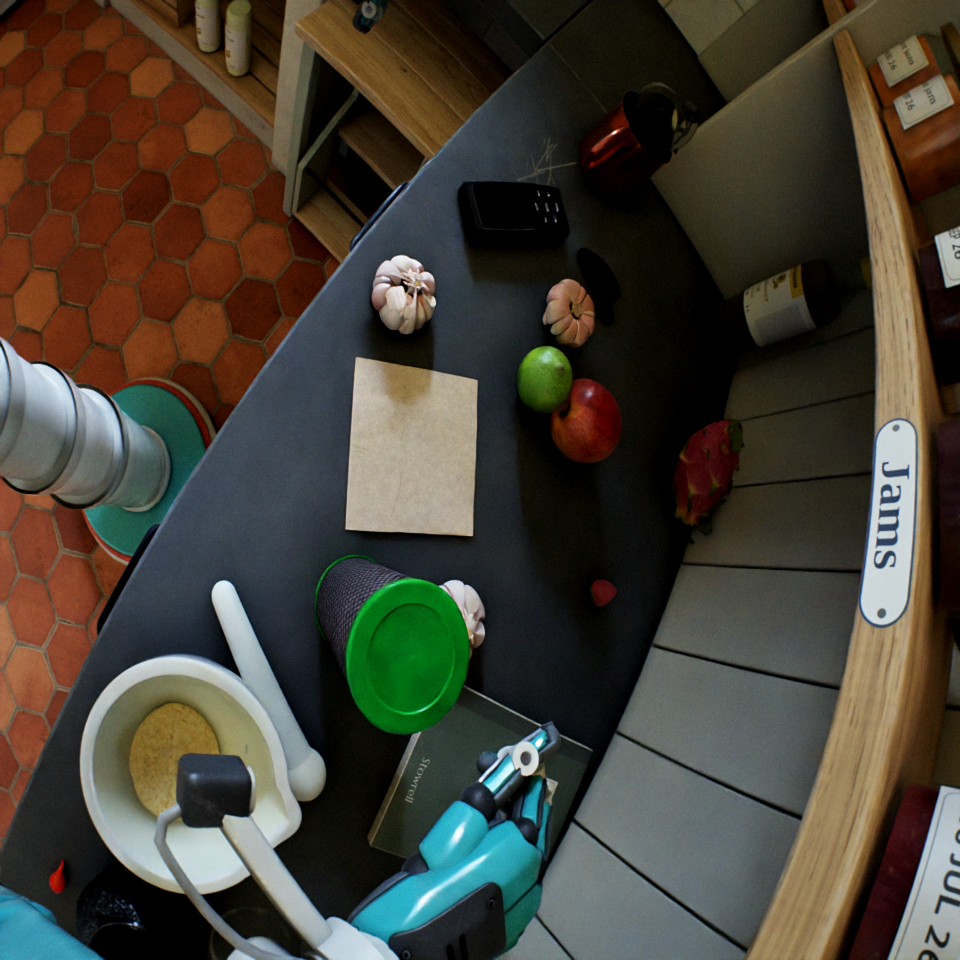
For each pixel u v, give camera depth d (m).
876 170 0.159
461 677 0.223
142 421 0.904
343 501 0.362
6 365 0.291
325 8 0.667
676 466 0.496
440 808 0.358
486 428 0.416
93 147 0.995
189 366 1.088
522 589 0.418
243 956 0.089
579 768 0.416
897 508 0.098
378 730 0.356
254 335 1.159
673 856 0.303
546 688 0.420
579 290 0.432
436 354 0.403
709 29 0.648
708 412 0.554
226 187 1.151
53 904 0.228
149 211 1.061
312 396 0.359
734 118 0.407
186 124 1.111
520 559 0.419
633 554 0.476
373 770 0.351
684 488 0.475
